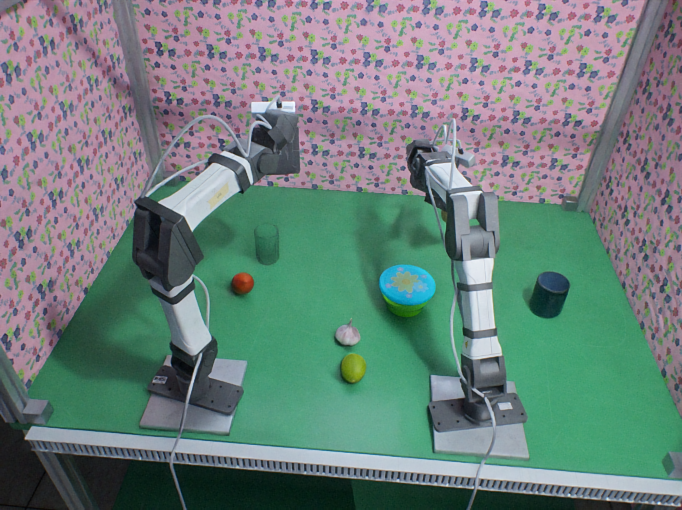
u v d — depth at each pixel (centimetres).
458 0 146.0
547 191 180.0
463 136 170.2
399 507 171.1
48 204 126.3
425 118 167.5
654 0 138.7
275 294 147.8
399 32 152.3
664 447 115.7
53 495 195.5
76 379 125.6
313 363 130.5
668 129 134.4
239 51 159.1
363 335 137.4
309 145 176.4
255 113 117.1
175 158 183.4
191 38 157.9
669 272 129.8
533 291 142.7
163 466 179.6
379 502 172.1
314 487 175.3
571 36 149.4
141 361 129.9
